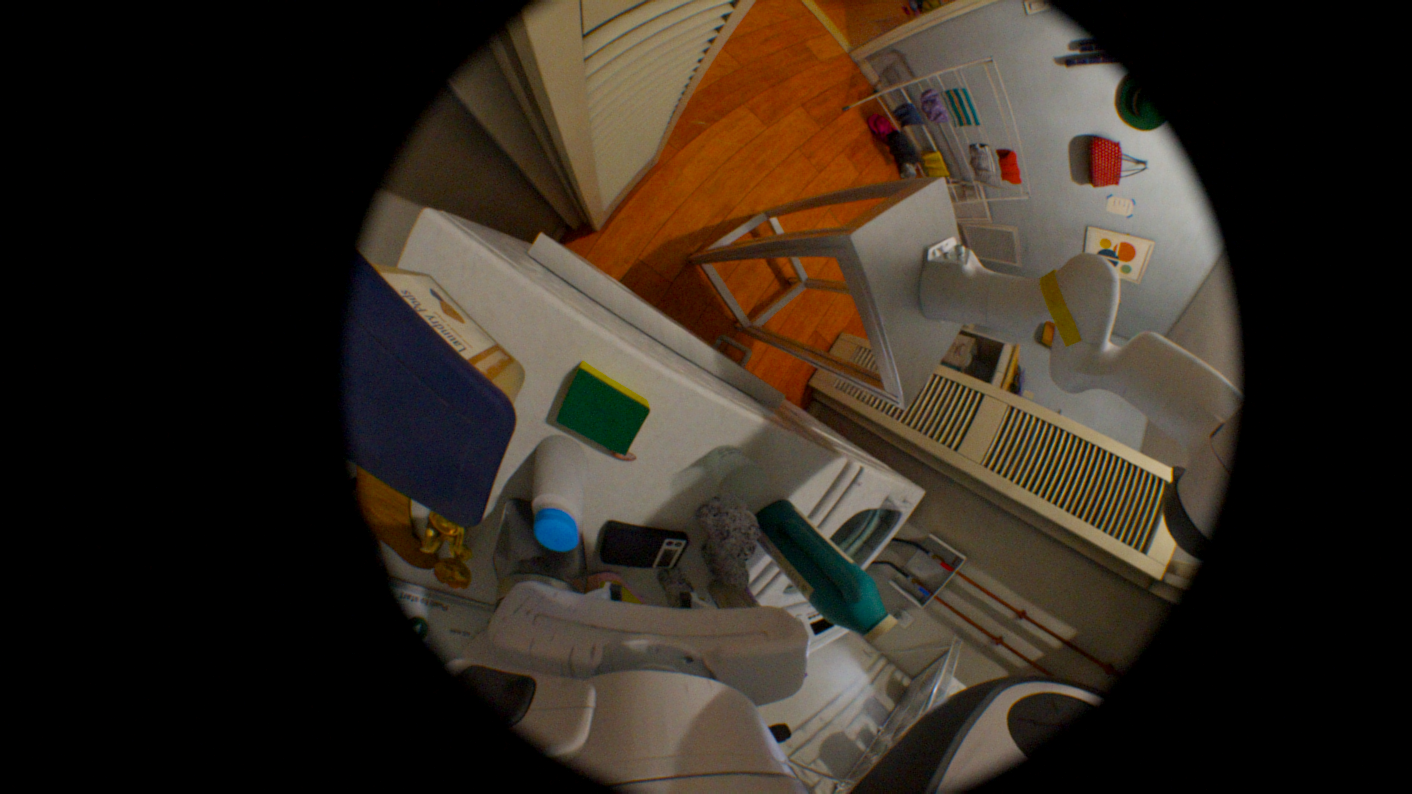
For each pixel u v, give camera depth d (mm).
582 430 194
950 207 479
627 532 252
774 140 1004
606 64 110
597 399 197
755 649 89
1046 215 1160
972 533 809
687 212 951
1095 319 210
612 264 855
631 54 119
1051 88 400
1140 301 837
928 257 455
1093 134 421
